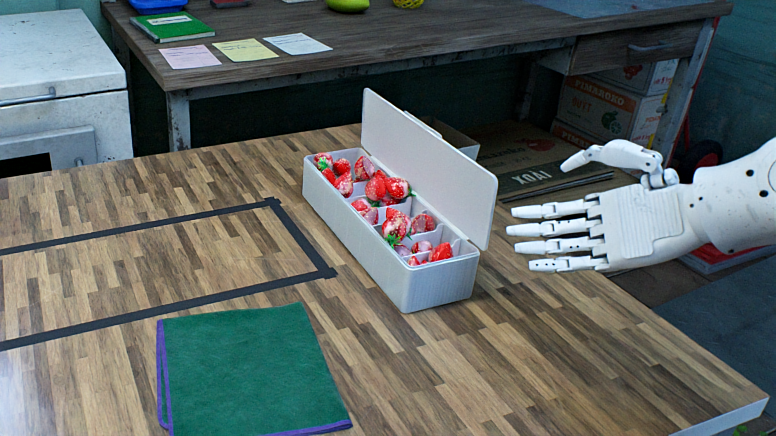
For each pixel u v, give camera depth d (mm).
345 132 1306
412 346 767
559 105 2646
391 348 764
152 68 1376
